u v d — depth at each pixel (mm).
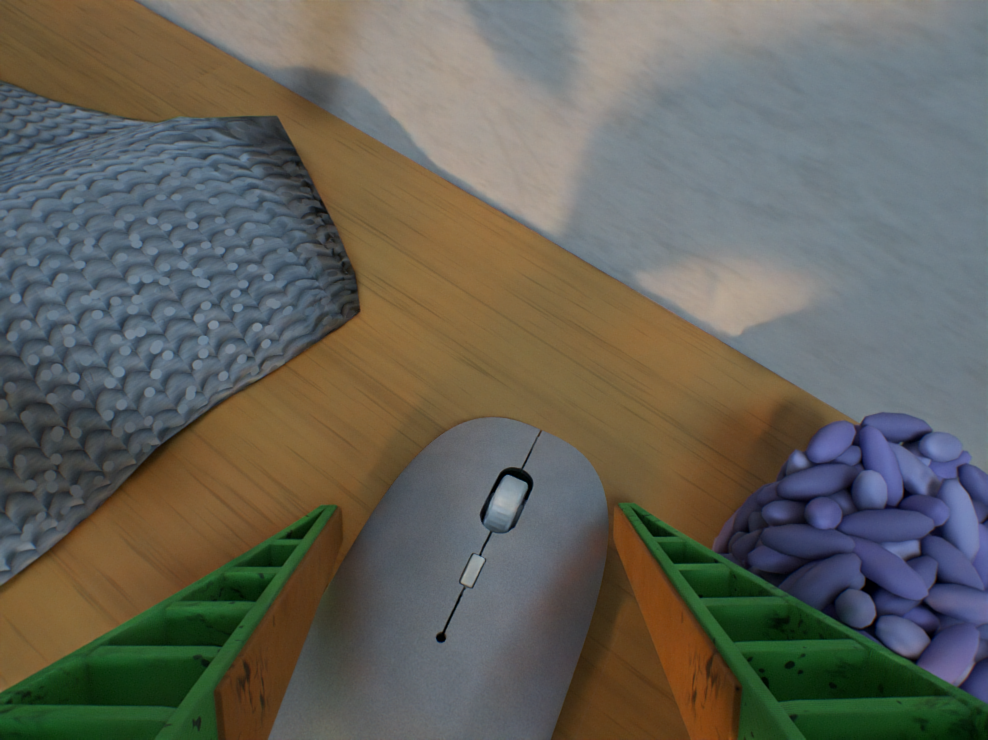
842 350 207
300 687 140
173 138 205
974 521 135
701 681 104
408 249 238
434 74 237
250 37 285
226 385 185
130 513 175
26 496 151
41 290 165
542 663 147
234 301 187
